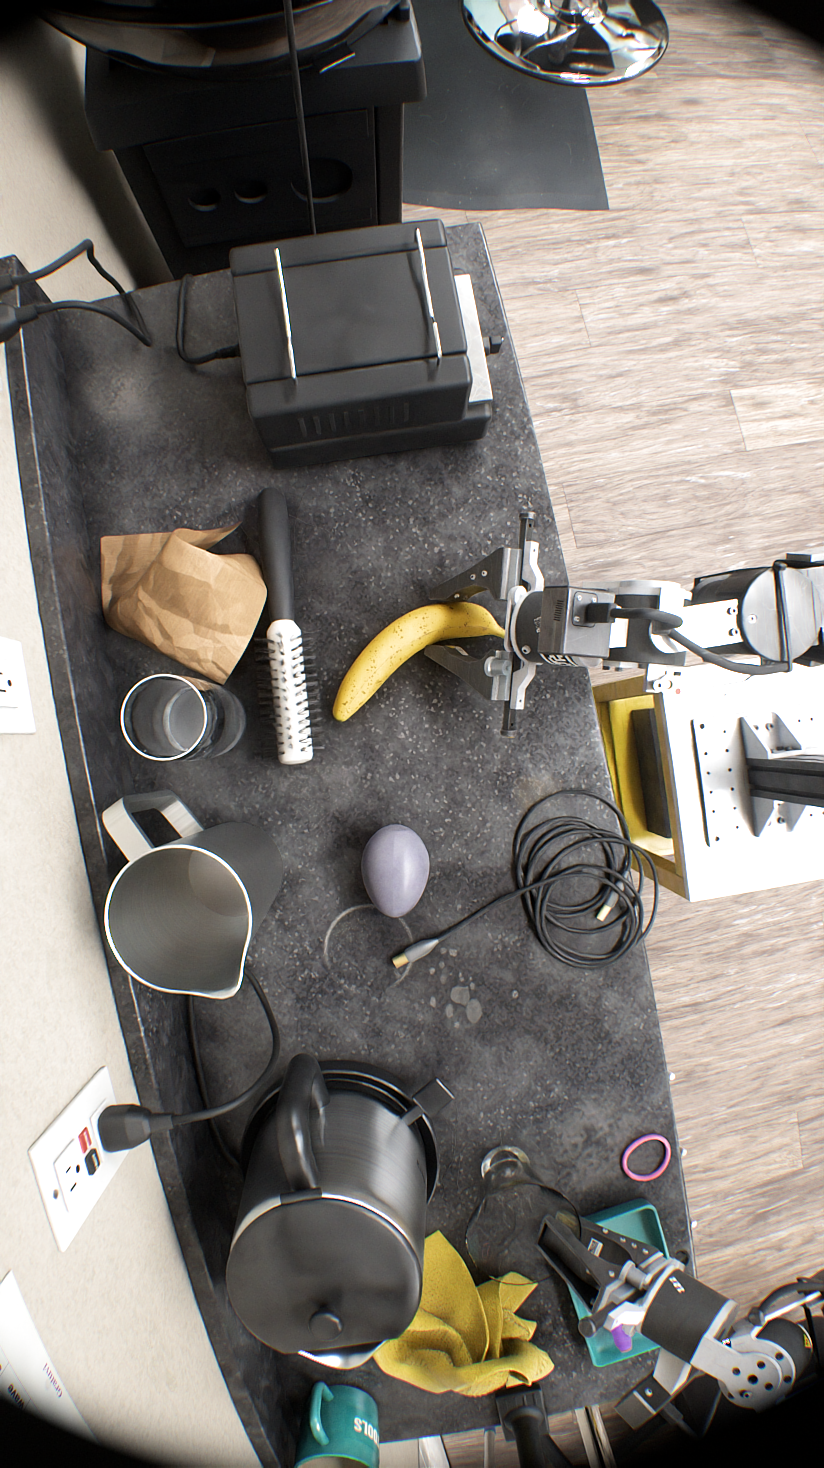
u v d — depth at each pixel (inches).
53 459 22.58
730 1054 59.00
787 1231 58.35
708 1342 15.74
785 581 17.27
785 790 37.45
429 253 20.27
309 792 24.47
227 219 33.67
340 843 24.41
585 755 24.53
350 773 24.49
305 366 20.13
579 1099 24.09
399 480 24.87
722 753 40.98
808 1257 58.23
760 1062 58.97
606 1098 24.09
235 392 24.98
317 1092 21.54
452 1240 23.89
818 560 18.20
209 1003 24.19
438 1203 23.94
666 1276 17.86
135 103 25.53
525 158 61.57
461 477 24.88
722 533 60.65
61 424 23.76
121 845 18.29
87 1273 15.23
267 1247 17.11
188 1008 23.97
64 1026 17.59
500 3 61.18
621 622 17.47
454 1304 23.21
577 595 16.15
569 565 60.51
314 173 32.09
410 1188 19.56
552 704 24.60
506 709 21.78
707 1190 58.53
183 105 26.07
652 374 61.17
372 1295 17.00
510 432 24.94
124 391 24.98
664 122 62.20
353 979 24.24
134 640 24.65
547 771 24.51
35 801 18.80
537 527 24.82
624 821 24.37
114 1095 19.26
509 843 24.42
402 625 23.41
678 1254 20.71
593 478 60.80
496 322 25.10
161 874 21.48
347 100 27.13
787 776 36.47
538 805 24.28
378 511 24.83
